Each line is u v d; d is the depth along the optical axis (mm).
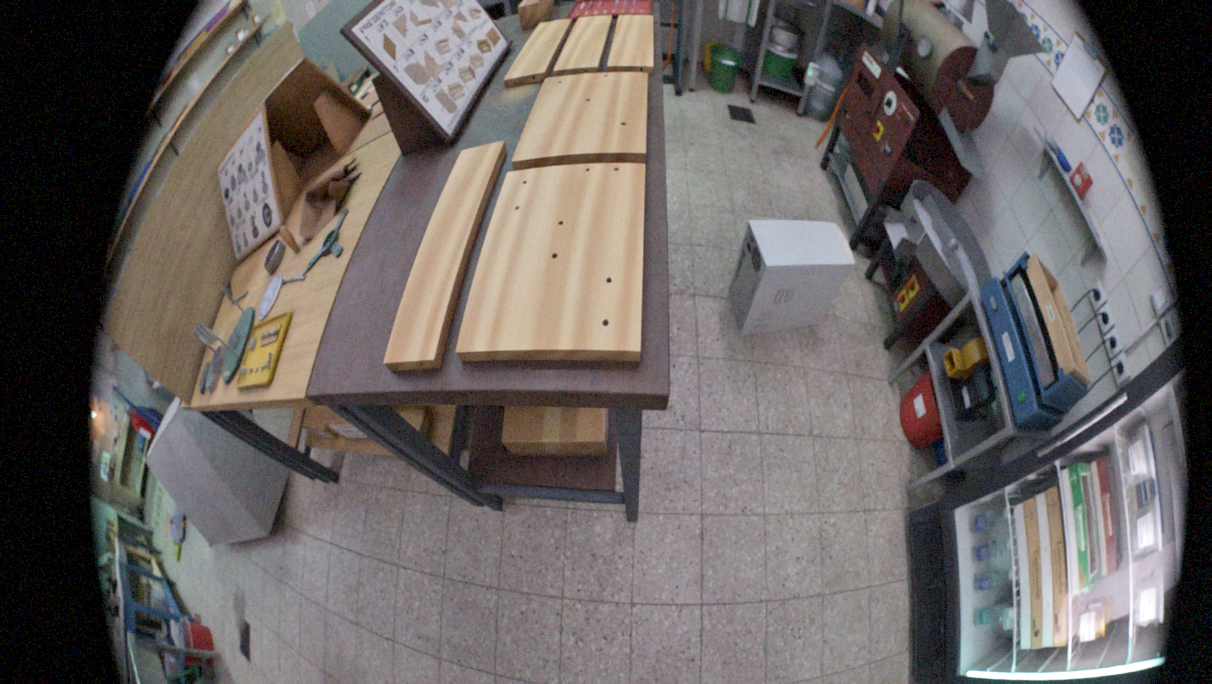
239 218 430
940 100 759
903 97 891
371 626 1032
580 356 369
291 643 949
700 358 1357
